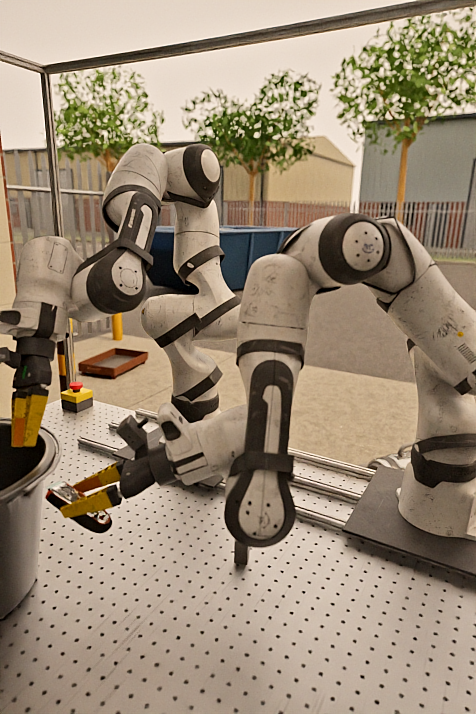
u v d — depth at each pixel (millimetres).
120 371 4488
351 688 659
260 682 663
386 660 701
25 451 873
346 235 687
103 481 812
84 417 1483
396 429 3544
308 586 831
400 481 1113
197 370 1156
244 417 748
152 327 1133
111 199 955
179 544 927
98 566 868
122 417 1488
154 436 1307
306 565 880
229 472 767
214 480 1098
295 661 695
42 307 803
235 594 810
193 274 1142
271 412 681
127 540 936
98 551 905
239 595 808
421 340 843
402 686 664
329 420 3670
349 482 1154
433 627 758
